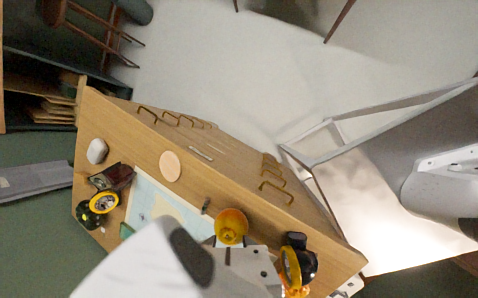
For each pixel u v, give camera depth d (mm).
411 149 240
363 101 863
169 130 445
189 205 332
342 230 301
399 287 771
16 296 311
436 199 199
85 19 1112
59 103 938
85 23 1126
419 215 233
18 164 574
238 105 1114
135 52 1323
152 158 344
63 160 743
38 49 879
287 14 904
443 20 667
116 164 337
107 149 385
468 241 229
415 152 238
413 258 264
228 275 60
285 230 274
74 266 425
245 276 80
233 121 1146
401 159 247
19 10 780
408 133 237
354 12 790
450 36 669
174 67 1221
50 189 567
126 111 360
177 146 318
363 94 856
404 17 719
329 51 872
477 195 157
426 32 700
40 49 914
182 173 323
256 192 296
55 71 1059
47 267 388
